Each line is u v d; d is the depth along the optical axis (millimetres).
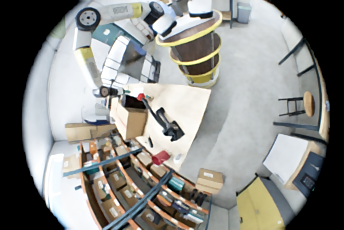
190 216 497
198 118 348
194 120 359
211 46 315
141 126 540
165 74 1398
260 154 590
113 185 806
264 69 460
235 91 787
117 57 608
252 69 581
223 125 914
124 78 835
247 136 726
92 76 151
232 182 783
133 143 1894
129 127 440
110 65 579
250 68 596
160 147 489
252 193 390
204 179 820
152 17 143
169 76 1347
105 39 792
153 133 518
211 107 992
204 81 836
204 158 1066
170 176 1303
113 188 751
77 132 962
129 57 745
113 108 659
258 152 613
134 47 739
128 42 616
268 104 524
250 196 383
